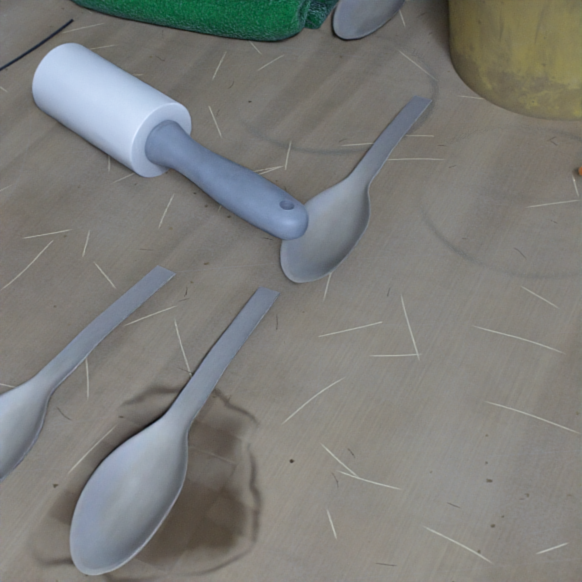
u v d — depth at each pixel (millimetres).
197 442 533
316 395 550
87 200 661
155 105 641
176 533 497
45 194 667
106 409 549
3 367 572
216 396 552
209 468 522
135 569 486
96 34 788
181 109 657
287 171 673
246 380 559
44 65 683
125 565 488
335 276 608
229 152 688
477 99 716
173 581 481
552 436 527
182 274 614
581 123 694
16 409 542
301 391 552
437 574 478
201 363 568
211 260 621
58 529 502
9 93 742
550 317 580
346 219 633
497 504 501
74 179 676
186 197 660
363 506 504
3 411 541
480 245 620
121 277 614
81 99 663
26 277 617
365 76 739
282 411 544
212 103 724
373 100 719
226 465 523
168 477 511
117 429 540
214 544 492
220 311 593
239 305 595
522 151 677
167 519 503
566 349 564
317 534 494
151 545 494
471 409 540
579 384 548
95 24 797
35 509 510
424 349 568
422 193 653
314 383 555
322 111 713
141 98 647
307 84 735
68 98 669
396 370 559
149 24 794
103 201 660
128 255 626
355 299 595
